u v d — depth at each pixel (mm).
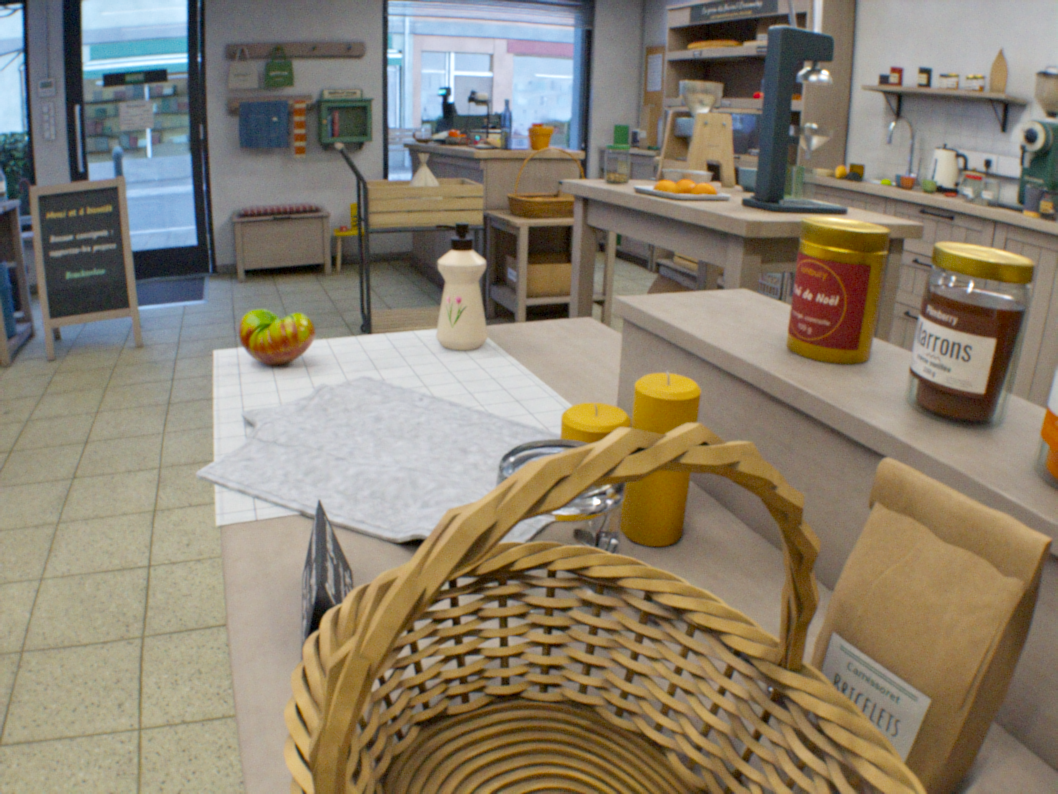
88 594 1620
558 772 349
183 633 1526
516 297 3612
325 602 489
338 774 199
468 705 392
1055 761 326
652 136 5285
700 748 346
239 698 396
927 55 3255
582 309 2310
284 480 641
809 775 348
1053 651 332
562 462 202
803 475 527
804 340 573
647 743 371
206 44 4545
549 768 357
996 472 381
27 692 1281
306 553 545
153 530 1919
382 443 704
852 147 3880
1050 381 2381
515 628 397
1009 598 256
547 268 3672
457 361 980
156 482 2181
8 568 1678
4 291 3235
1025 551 252
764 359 569
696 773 355
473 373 936
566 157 3913
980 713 278
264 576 514
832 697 279
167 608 1604
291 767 244
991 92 2768
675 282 2181
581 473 203
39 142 4320
